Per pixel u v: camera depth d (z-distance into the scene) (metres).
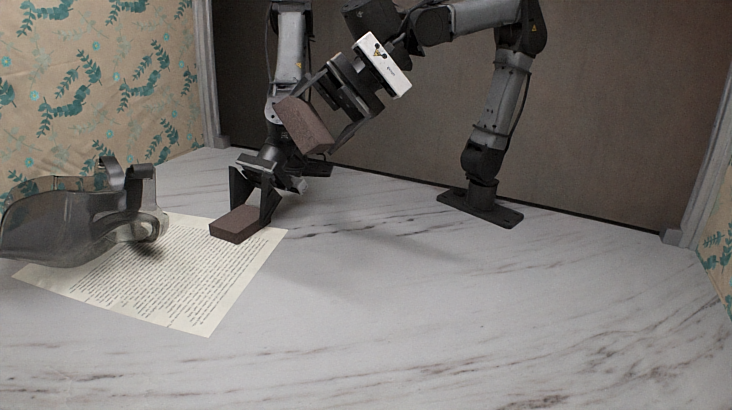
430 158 2.067
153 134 1.006
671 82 1.446
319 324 0.527
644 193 1.678
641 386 0.424
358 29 0.532
